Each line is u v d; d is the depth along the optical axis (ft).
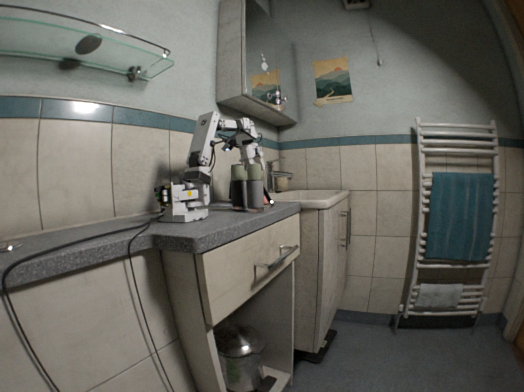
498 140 2.356
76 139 1.258
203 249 1.070
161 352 1.161
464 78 2.506
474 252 2.542
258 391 2.135
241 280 1.386
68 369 0.596
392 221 3.549
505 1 1.098
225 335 2.291
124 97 1.607
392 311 3.630
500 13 1.352
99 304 0.857
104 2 1.124
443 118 2.880
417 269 3.132
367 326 3.832
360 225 3.838
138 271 1.100
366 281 3.861
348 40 3.441
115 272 0.968
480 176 2.419
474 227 2.492
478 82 2.368
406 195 3.385
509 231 2.372
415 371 2.308
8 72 0.623
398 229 3.506
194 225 1.308
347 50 3.495
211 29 2.495
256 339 2.280
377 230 3.695
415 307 3.129
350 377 2.583
